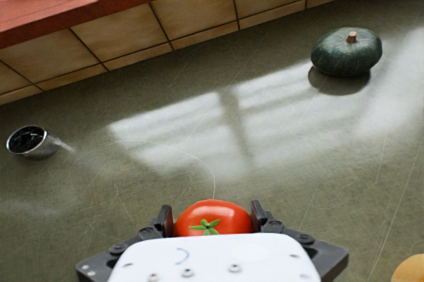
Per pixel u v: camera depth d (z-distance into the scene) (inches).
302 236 7.48
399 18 15.01
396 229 9.87
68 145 14.41
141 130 14.10
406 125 11.81
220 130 13.29
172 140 13.46
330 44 12.45
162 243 6.79
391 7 15.54
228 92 14.40
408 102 12.35
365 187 10.79
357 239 9.92
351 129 12.15
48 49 14.56
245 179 11.80
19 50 14.17
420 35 14.17
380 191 10.62
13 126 15.82
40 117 15.82
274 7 16.15
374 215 10.23
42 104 16.35
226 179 11.95
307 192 11.08
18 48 14.06
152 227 8.21
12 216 12.82
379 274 9.28
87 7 12.42
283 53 15.15
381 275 9.25
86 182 13.08
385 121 12.07
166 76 15.78
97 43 15.04
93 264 6.92
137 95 15.41
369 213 10.29
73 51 15.08
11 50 14.05
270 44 15.67
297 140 12.32
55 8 12.54
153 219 9.19
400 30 14.57
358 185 10.88
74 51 15.09
